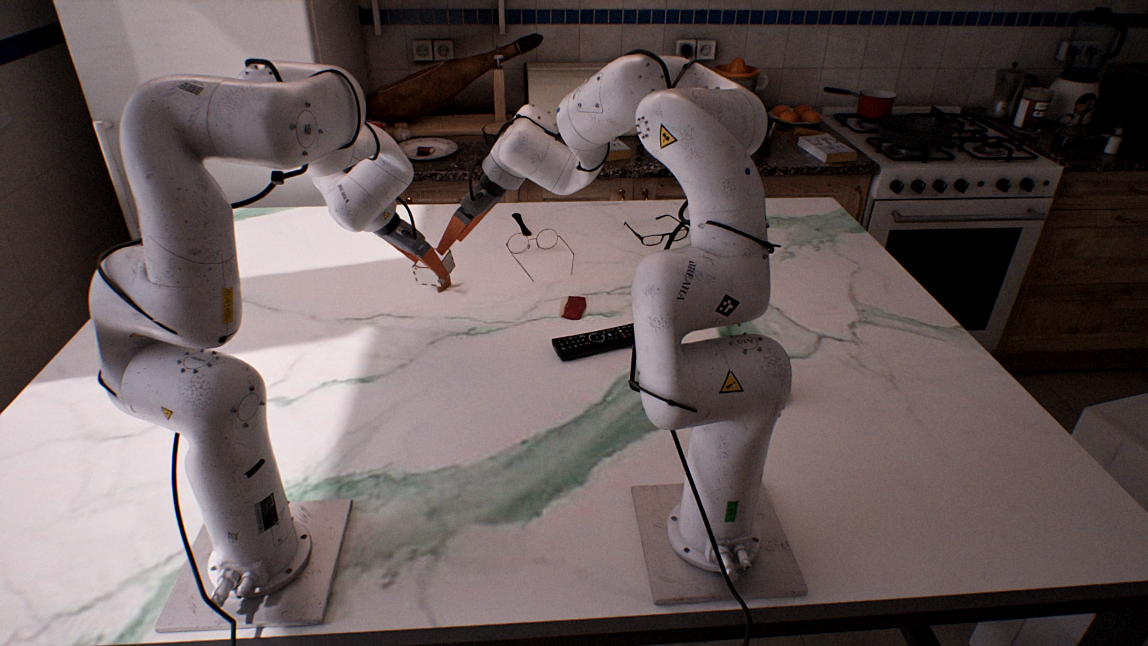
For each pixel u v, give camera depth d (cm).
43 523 97.6
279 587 88.0
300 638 84.3
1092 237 239.7
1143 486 129.1
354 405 120.7
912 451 112.6
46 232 202.7
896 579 91.7
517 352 134.8
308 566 91.1
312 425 116.1
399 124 232.5
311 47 179.5
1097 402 262.4
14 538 95.3
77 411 118.2
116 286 71.5
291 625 84.8
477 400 122.3
